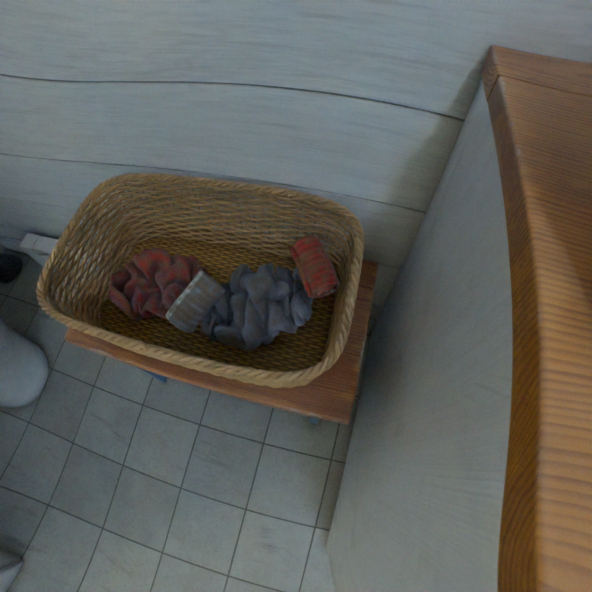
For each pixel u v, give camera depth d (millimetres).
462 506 201
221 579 785
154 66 431
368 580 352
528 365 168
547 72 287
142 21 372
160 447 948
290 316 611
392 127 454
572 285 175
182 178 591
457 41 322
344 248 613
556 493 127
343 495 788
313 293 568
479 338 255
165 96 480
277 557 816
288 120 485
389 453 455
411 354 480
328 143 509
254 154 564
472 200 334
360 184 572
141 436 960
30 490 867
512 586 126
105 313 661
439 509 235
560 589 112
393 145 482
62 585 767
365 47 358
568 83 279
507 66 289
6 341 802
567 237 190
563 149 231
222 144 556
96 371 1047
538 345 162
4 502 851
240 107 479
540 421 144
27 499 856
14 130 608
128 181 613
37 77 479
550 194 207
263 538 840
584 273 179
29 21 401
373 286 700
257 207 618
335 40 358
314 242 584
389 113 435
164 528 841
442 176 495
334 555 648
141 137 571
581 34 286
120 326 649
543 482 130
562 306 169
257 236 685
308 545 833
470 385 250
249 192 590
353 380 615
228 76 433
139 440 954
